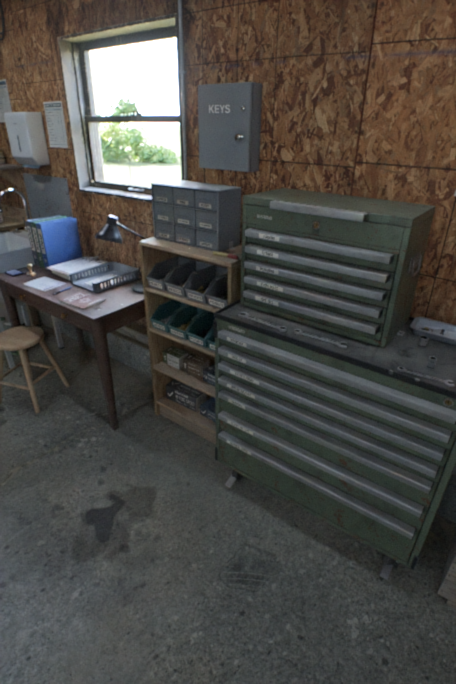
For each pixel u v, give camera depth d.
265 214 1.464
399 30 1.366
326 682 1.298
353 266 1.333
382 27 1.392
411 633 1.432
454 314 1.622
